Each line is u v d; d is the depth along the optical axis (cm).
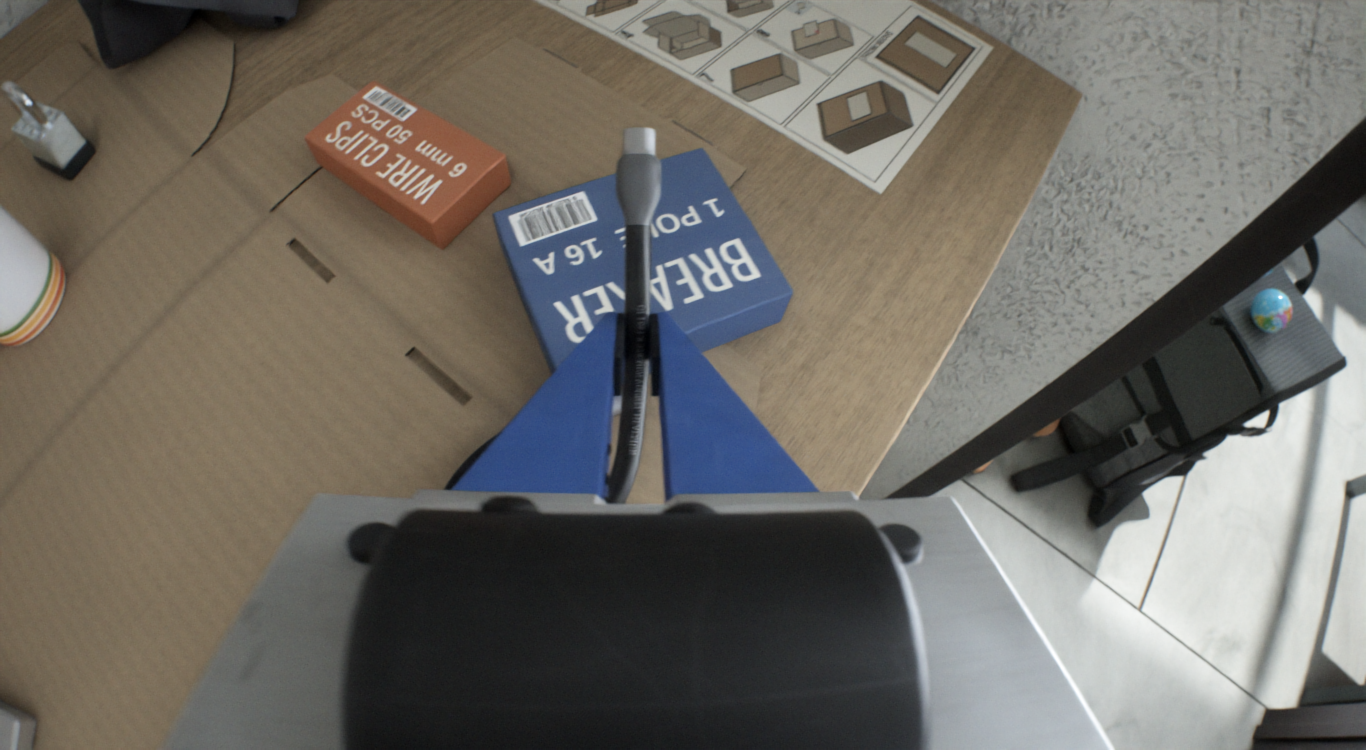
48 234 25.5
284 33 32.9
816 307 27.5
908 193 30.7
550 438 12.2
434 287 26.0
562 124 30.3
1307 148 29.3
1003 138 33.3
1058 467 109.1
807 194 30.1
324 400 23.5
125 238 25.8
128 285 24.8
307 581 6.4
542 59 32.3
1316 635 103.8
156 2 26.9
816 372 26.2
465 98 30.7
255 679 5.1
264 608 6.0
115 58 28.1
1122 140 38.6
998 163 32.4
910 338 27.2
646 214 17.8
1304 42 25.4
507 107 30.6
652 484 23.4
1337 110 26.3
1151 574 109.2
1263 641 103.1
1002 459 116.7
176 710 17.9
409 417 23.6
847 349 26.7
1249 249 36.7
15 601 18.2
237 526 21.1
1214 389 80.6
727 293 24.2
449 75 31.8
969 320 62.3
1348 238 161.3
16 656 17.3
